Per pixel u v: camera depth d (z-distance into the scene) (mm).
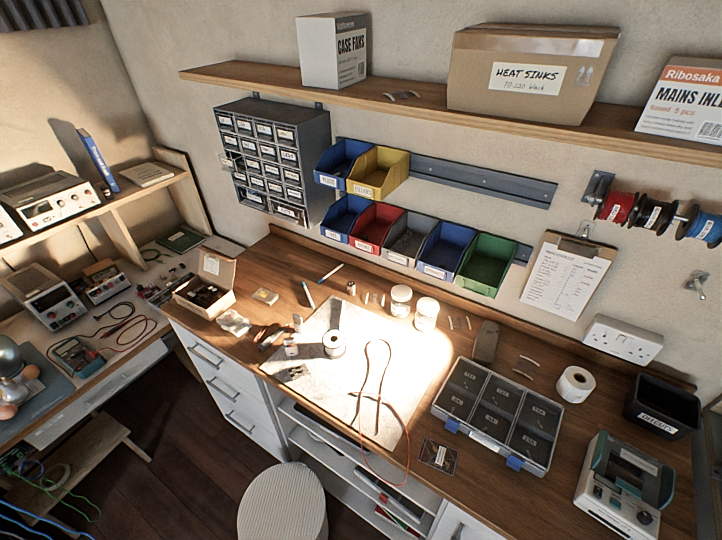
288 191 1088
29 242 1165
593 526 693
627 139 512
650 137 517
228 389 1322
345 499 1423
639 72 614
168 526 1452
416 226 1062
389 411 882
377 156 996
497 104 597
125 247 1541
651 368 918
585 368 971
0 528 1298
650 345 842
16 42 1161
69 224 1244
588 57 502
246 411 1365
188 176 1574
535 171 801
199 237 1763
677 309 801
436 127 869
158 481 1584
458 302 1142
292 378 950
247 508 1211
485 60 569
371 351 1026
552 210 829
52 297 1260
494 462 787
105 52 1371
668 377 895
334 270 1304
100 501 1527
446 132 863
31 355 1230
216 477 1593
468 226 979
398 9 767
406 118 899
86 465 1407
